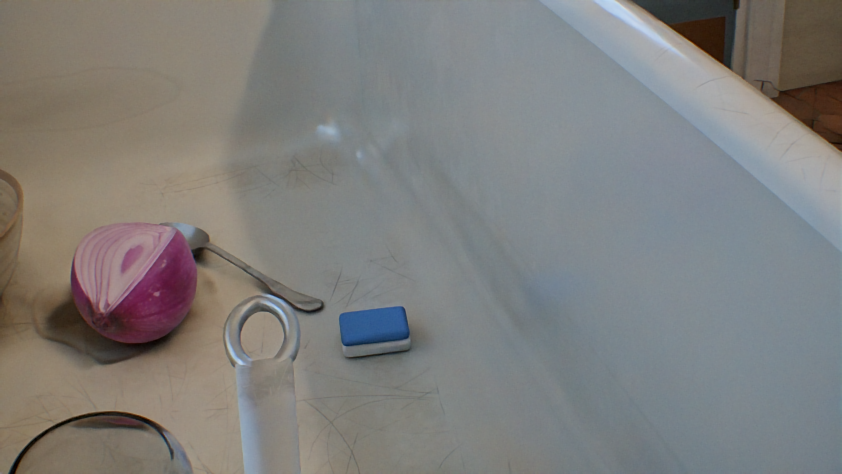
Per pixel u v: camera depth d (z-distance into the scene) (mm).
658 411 377
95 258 573
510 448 506
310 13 737
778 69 2292
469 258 569
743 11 2214
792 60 2319
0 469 509
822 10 2279
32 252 681
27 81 697
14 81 694
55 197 730
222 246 675
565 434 475
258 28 734
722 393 329
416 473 499
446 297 600
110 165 742
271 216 703
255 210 710
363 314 584
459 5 503
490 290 544
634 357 389
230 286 637
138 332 565
